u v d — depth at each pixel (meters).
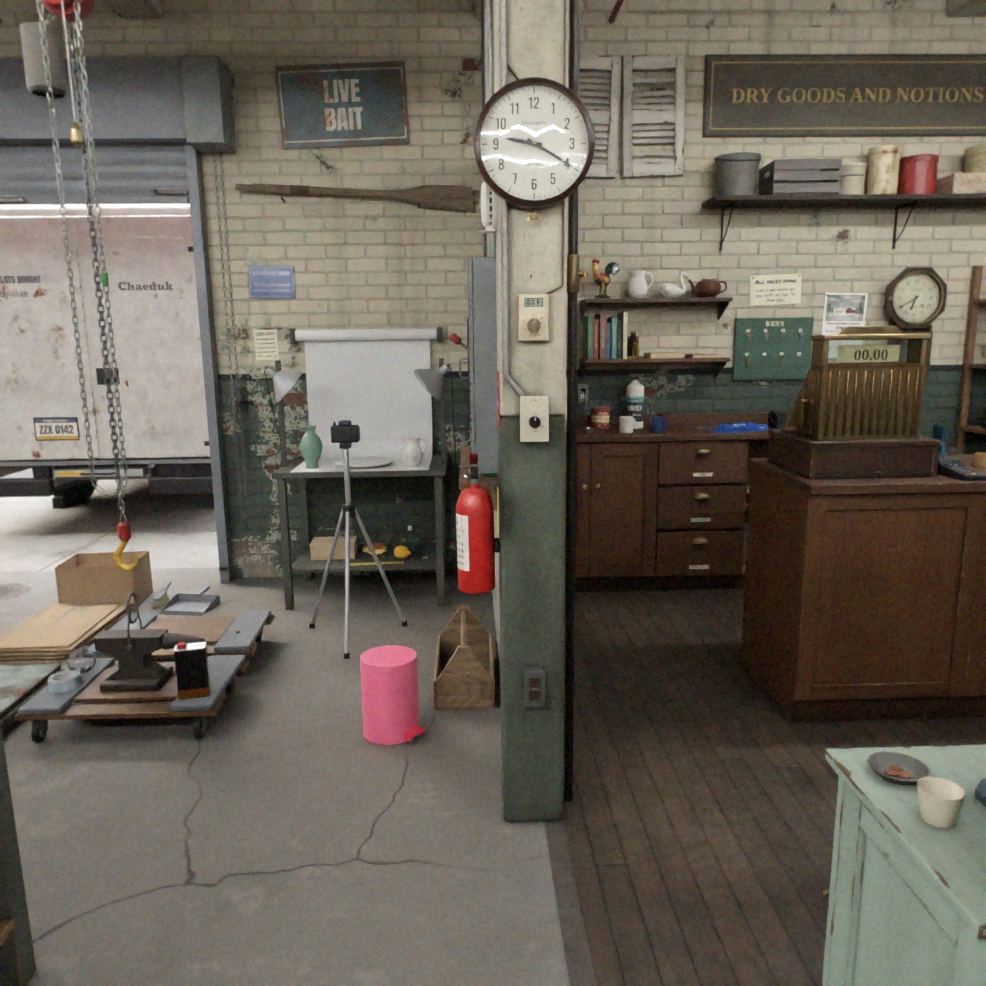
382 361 4.641
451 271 4.586
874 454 2.914
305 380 4.681
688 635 3.888
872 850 1.263
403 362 4.646
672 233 4.579
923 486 2.814
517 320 2.115
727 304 4.494
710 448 4.373
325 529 4.861
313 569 4.306
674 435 4.335
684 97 4.400
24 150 4.320
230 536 4.844
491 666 3.254
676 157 4.460
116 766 2.754
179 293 5.708
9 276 5.649
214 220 4.490
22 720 2.887
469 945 1.926
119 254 5.643
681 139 4.443
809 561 2.876
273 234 4.514
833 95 4.448
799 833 2.341
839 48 4.414
